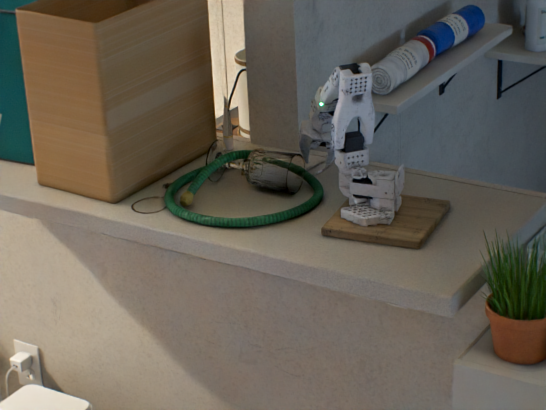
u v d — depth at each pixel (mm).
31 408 2959
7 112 2630
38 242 2978
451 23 2954
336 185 2508
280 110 2647
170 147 2576
